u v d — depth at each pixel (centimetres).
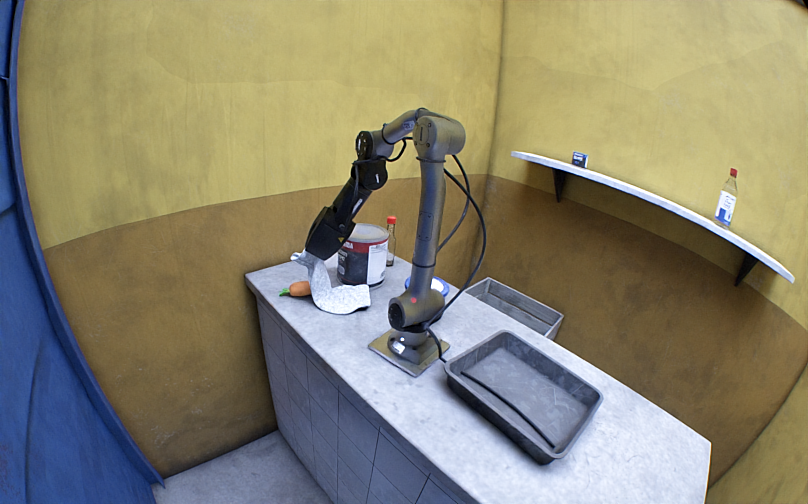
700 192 77.9
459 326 82.6
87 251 67.6
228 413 123.8
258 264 105.1
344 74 91.8
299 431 116.9
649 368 114.8
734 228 67.2
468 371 67.3
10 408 30.1
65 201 58.5
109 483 64.2
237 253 98.5
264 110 82.9
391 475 68.2
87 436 63.4
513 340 71.6
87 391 79.6
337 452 91.2
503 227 169.1
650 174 95.9
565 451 43.0
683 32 52.9
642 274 111.4
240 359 116.7
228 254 96.7
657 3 54.8
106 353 81.2
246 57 71.7
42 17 30.8
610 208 117.1
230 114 77.6
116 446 87.7
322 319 83.0
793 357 41.6
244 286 105.2
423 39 101.8
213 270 95.6
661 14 56.7
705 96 59.5
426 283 63.4
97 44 45.6
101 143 59.1
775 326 52.4
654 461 41.1
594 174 101.6
